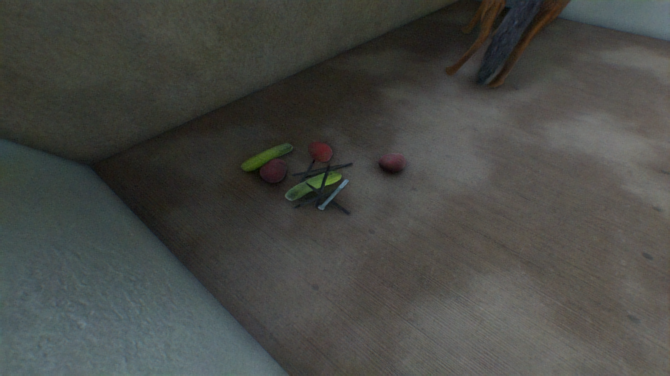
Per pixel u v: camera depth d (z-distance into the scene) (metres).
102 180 0.545
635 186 0.558
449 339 0.369
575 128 0.683
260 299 0.399
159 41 0.482
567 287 0.418
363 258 0.444
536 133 0.667
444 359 0.354
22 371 0.161
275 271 0.428
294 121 0.683
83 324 0.217
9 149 0.408
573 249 0.461
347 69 0.867
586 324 0.384
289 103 0.735
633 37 1.079
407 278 0.424
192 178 0.553
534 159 0.606
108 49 0.435
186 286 0.377
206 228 0.476
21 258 0.236
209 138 0.635
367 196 0.529
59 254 0.272
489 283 0.420
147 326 0.260
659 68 0.906
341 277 0.423
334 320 0.382
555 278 0.427
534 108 0.738
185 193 0.527
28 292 0.211
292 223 0.486
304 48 0.784
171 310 0.306
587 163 0.600
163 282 0.348
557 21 1.184
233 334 0.343
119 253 0.343
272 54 0.709
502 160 0.602
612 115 0.723
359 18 0.865
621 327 0.382
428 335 0.372
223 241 0.460
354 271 0.430
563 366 0.351
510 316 0.389
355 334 0.371
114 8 0.400
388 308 0.394
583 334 0.376
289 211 0.503
